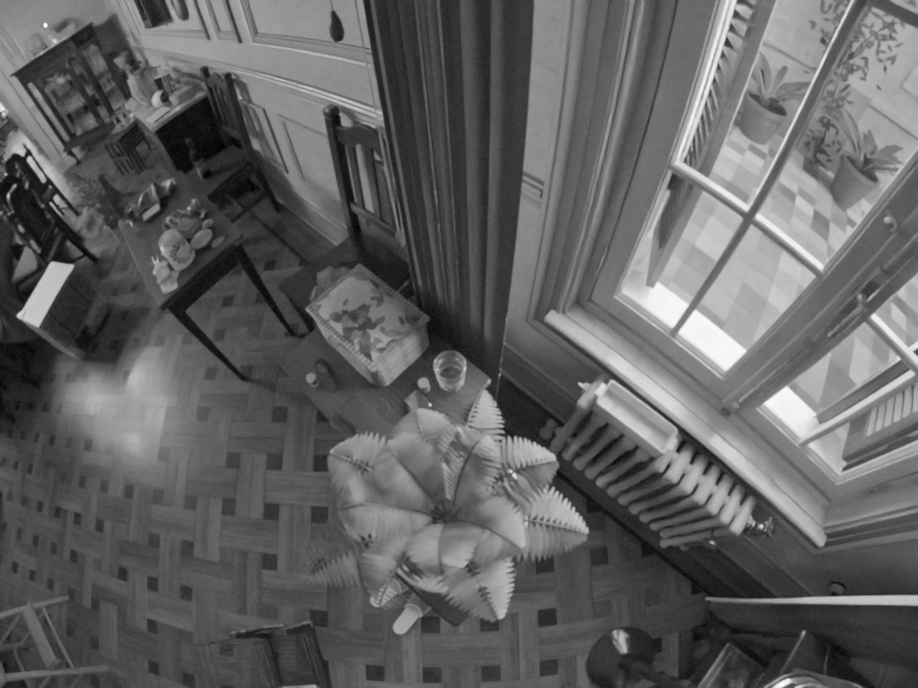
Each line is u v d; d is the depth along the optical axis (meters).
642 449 1.124
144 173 3.104
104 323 2.225
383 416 1.094
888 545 0.606
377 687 1.261
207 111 2.089
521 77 0.458
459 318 1.158
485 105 0.544
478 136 0.595
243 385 1.942
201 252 1.394
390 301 1.085
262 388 1.936
